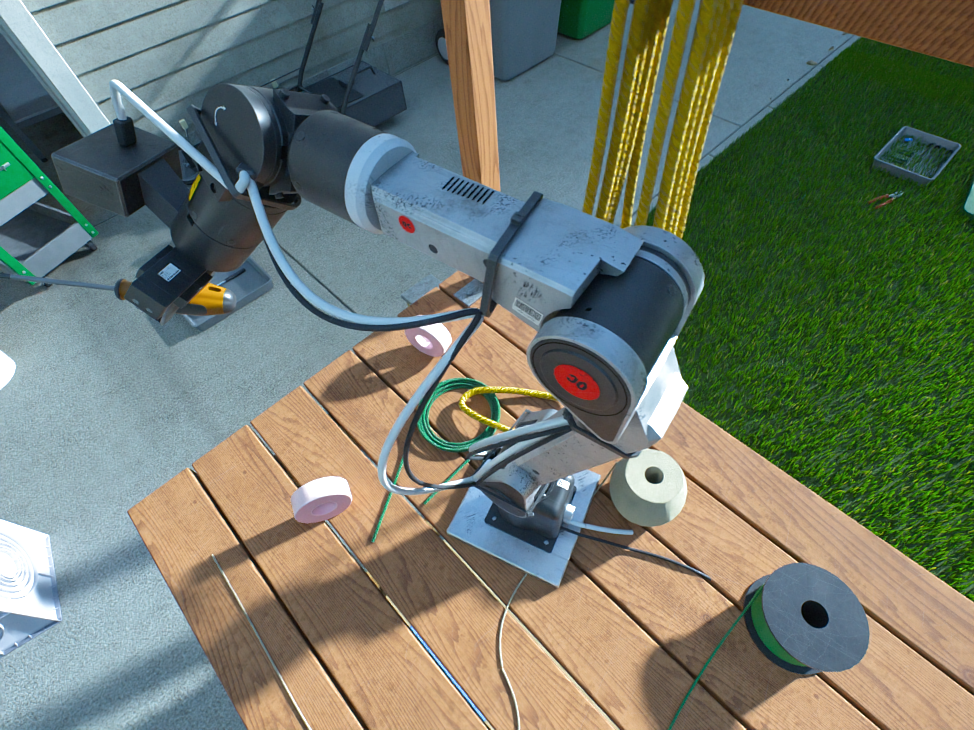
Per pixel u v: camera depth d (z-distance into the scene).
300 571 0.606
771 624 0.498
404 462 0.348
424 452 0.686
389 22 2.894
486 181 0.680
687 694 0.513
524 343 0.782
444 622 0.566
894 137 2.385
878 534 1.424
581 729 0.504
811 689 0.512
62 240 2.151
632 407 0.242
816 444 1.587
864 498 1.483
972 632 0.532
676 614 0.557
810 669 0.519
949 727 0.489
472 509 0.624
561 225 0.257
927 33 0.259
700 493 0.633
